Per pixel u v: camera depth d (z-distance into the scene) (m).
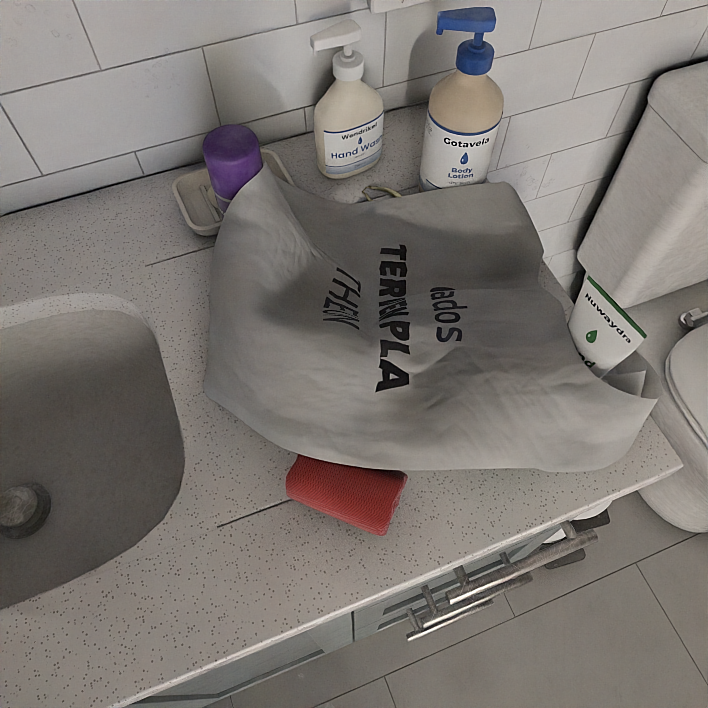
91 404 0.720
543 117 0.863
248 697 1.178
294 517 0.497
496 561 0.916
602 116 0.910
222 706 1.170
